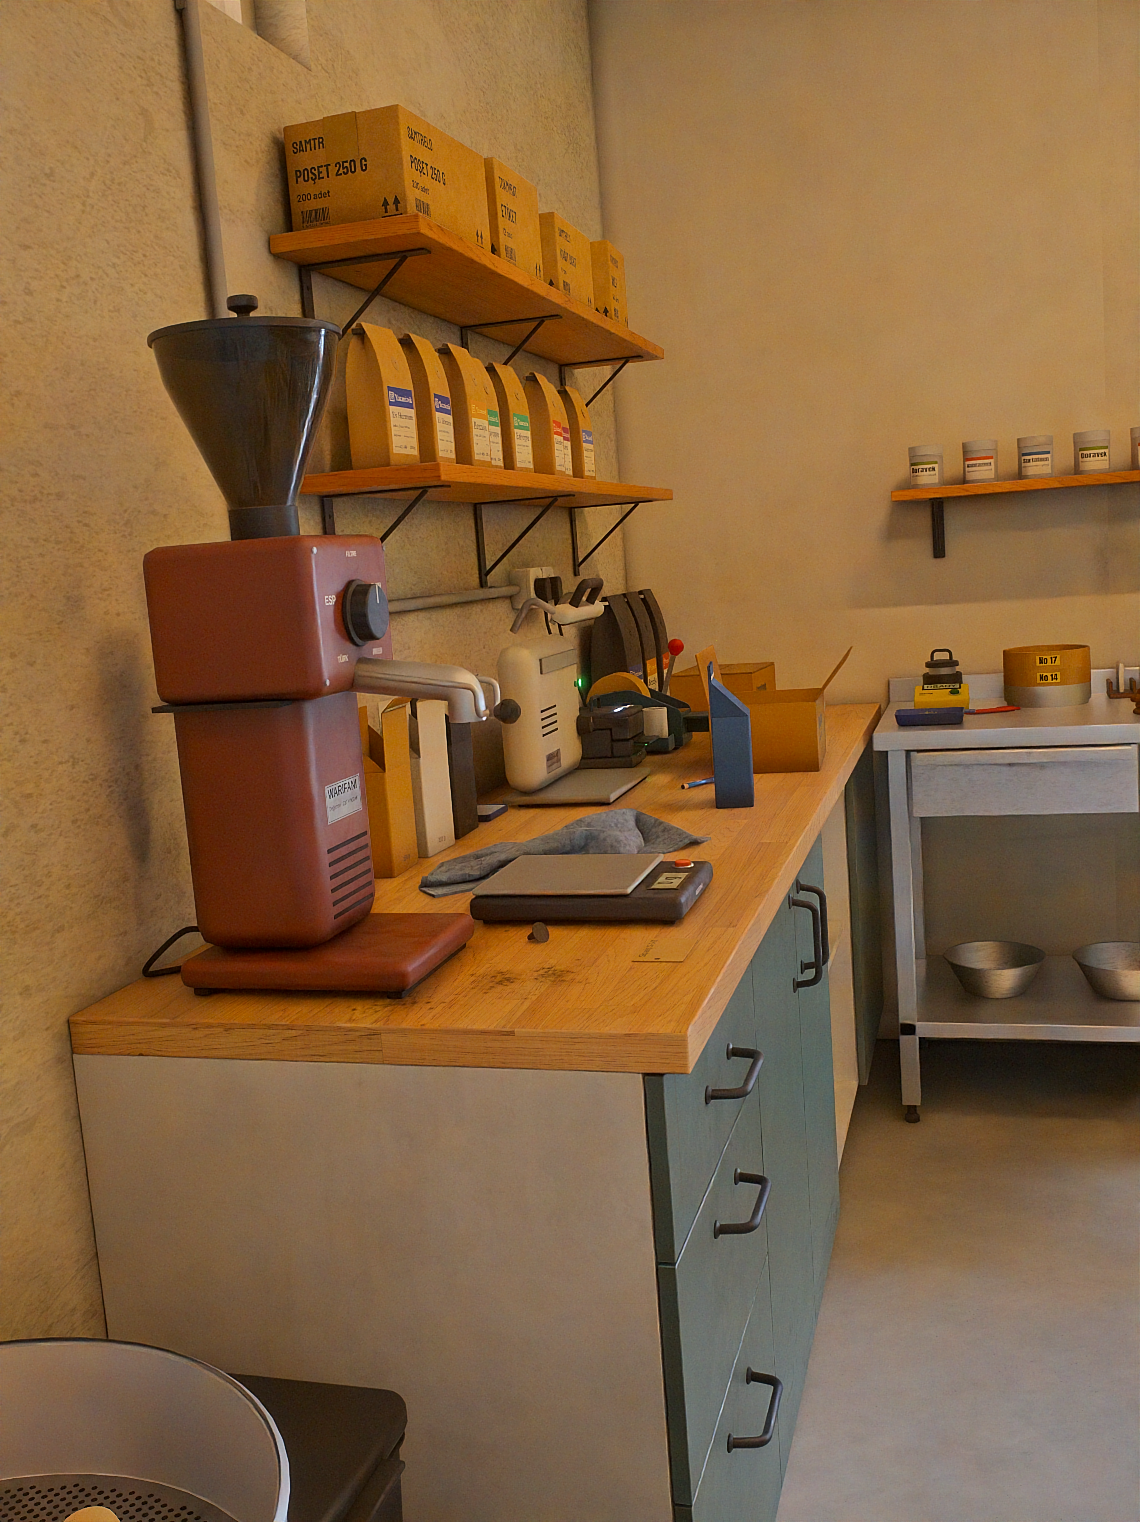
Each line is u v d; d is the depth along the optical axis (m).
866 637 3.635
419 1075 1.351
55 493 1.467
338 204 1.928
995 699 3.524
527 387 2.603
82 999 1.483
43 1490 0.969
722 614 3.730
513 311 2.503
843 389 3.558
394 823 1.999
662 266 3.636
